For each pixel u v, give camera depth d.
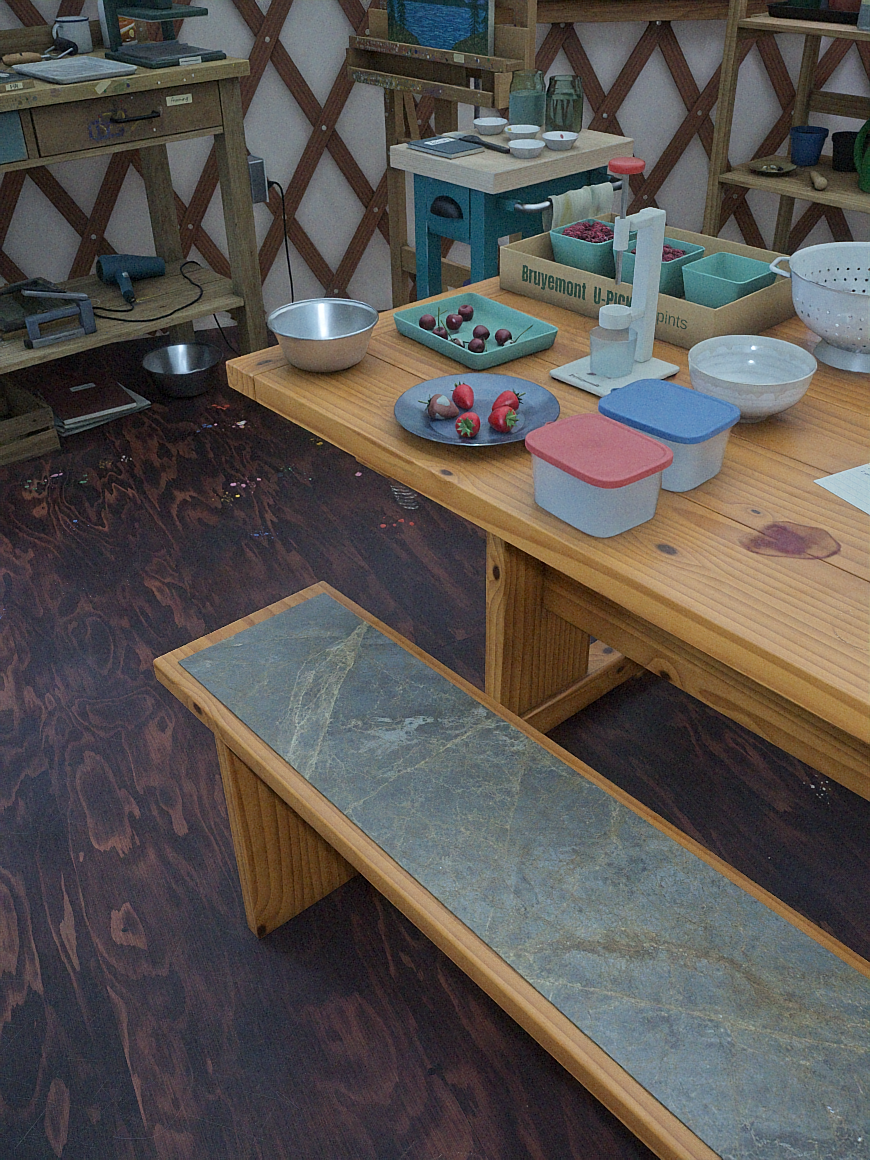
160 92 2.612
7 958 1.569
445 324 1.571
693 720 1.972
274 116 3.356
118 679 2.098
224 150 2.799
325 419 1.339
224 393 3.206
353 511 2.619
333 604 1.511
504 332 1.488
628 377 1.386
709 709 1.997
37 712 2.020
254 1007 1.496
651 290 1.371
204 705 1.341
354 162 3.462
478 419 1.249
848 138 3.198
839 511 1.121
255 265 2.988
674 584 1.015
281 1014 1.486
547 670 1.869
